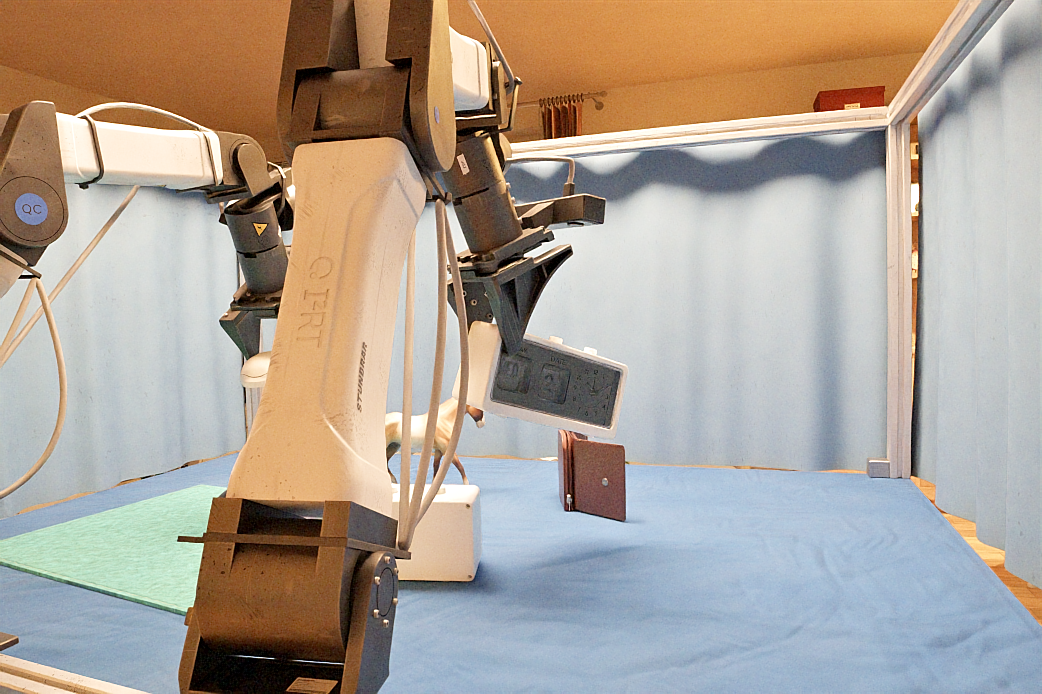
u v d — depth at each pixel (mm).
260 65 3325
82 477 1066
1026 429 623
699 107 3725
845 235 1067
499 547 782
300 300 328
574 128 3697
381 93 368
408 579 683
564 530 837
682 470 1127
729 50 3318
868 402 1062
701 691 470
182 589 663
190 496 1022
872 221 1042
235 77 3475
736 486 1014
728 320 1136
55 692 425
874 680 472
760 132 1051
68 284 1047
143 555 762
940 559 691
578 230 1201
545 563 728
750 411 1135
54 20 2675
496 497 997
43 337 1003
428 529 676
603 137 1131
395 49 373
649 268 1159
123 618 605
